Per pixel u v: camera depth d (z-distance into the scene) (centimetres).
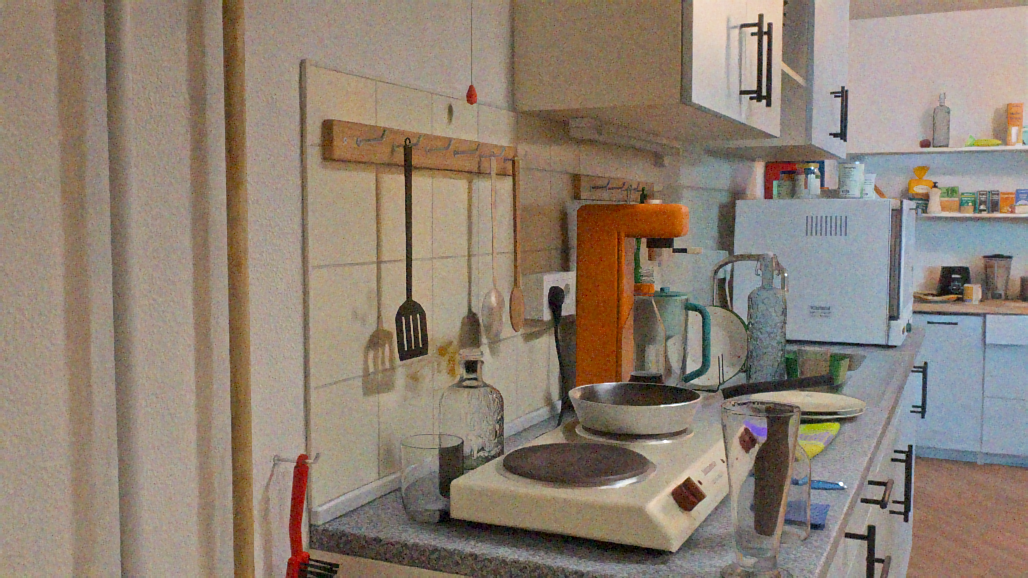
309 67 117.8
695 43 158.9
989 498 439.6
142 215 95.8
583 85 165.8
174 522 101.0
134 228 89.7
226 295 107.0
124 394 89.7
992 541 381.2
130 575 91.0
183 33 100.0
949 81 541.5
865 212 286.8
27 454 84.9
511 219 170.7
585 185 198.2
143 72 95.3
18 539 84.4
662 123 193.2
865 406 198.6
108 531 93.2
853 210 288.2
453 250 152.0
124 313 89.2
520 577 109.4
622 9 162.1
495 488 117.1
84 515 90.6
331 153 120.2
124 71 88.0
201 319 103.6
